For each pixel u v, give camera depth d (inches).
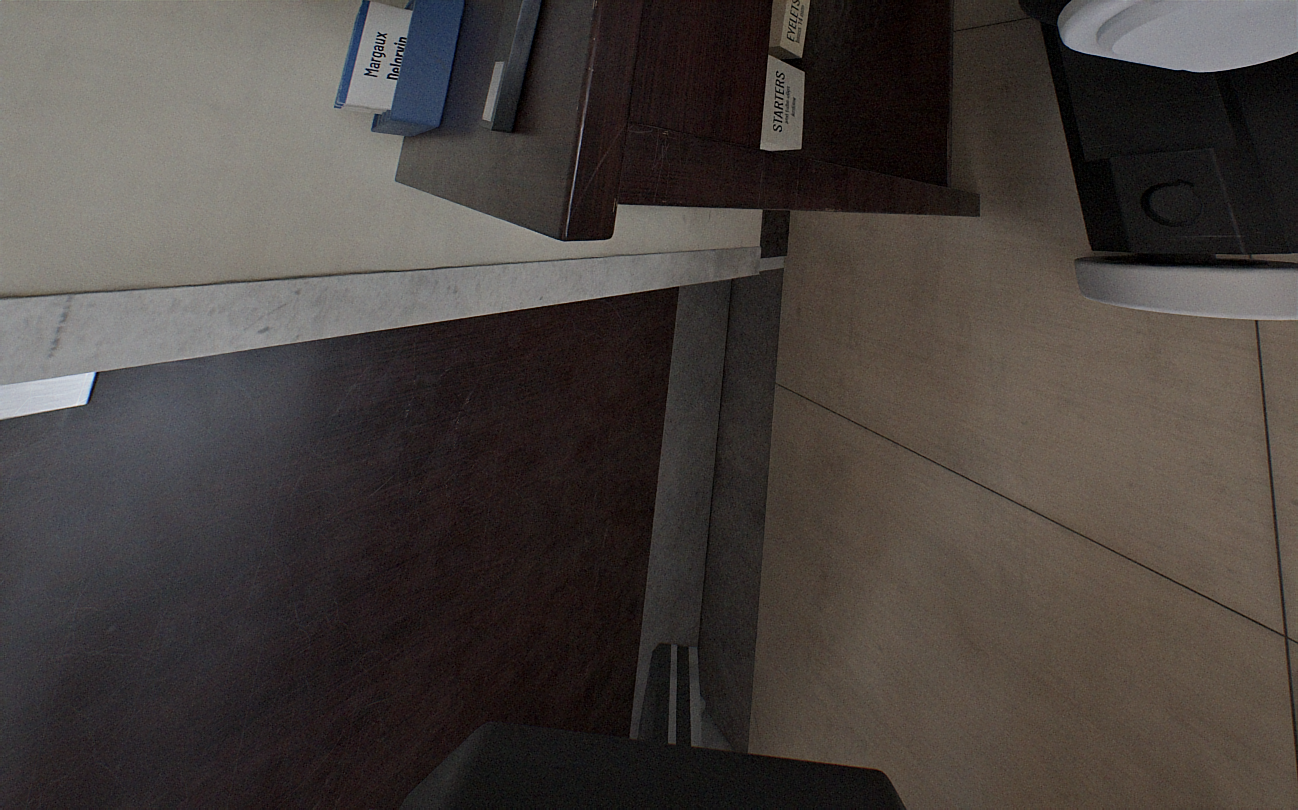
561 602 28.44
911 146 25.16
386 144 17.73
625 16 7.09
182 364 17.28
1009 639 23.71
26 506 14.73
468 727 24.25
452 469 24.09
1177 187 15.64
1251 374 19.62
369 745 21.10
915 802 25.29
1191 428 20.56
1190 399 20.75
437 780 3.15
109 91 12.86
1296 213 15.57
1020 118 27.84
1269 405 19.13
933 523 27.17
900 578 27.89
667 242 28.69
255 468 18.64
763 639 33.66
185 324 13.61
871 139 27.03
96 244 12.61
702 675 36.91
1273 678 17.84
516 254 21.43
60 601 15.14
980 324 27.34
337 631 20.39
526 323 27.37
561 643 28.35
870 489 30.15
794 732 30.77
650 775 3.25
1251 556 18.75
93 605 15.62
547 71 7.64
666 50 9.08
